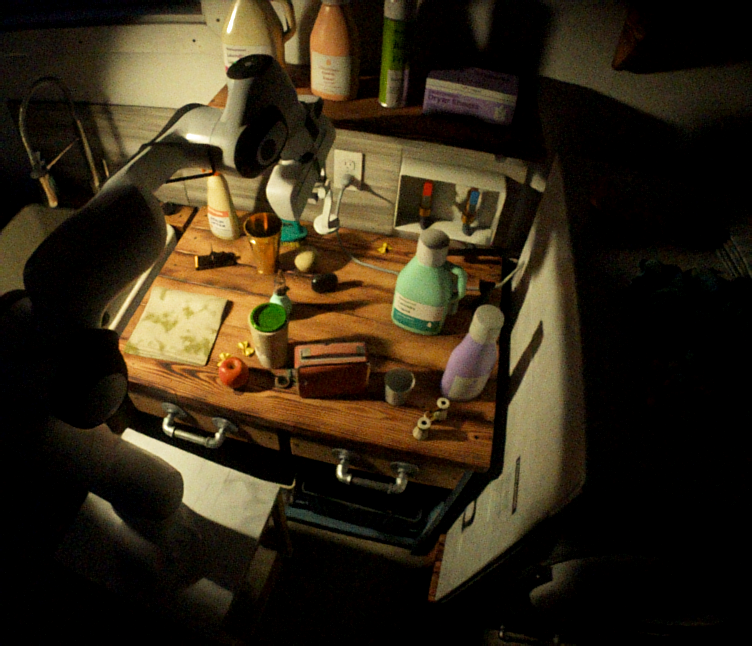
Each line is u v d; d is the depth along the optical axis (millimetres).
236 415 1069
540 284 987
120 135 1398
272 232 1286
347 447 1064
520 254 1239
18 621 1447
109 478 758
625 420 591
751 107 844
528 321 1032
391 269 1310
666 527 553
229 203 1315
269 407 1054
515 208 1216
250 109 690
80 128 1350
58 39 1191
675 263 780
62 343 525
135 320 1216
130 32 1134
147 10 1136
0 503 1744
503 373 1177
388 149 1206
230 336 1179
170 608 937
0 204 1825
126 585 966
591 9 834
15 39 1219
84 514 1074
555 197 970
